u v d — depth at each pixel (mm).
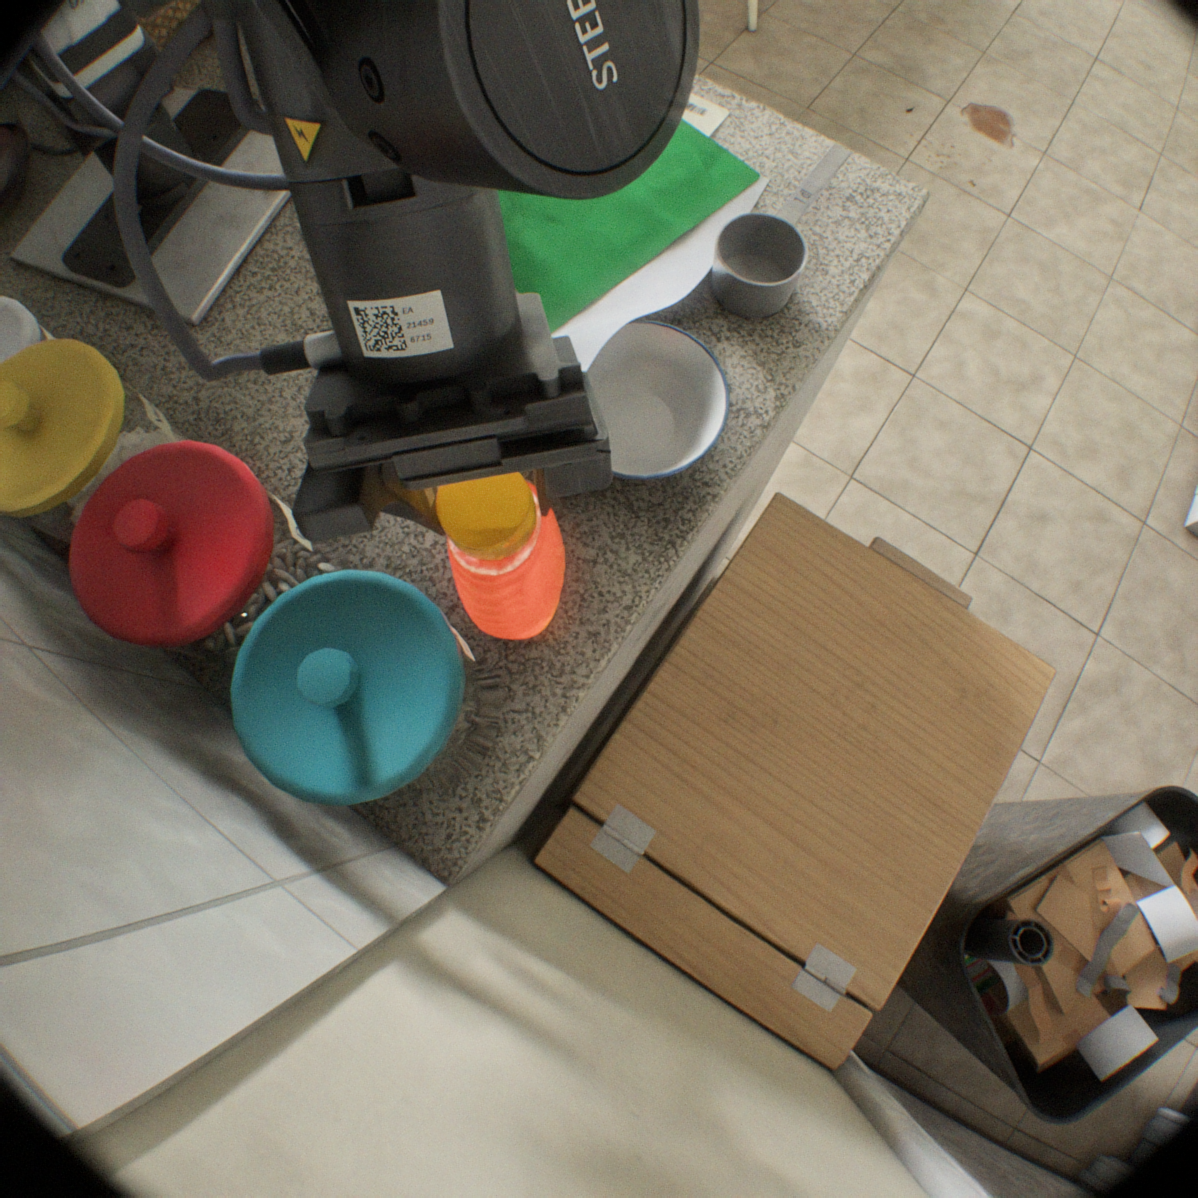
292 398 464
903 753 658
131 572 299
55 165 534
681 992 532
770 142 536
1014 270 1600
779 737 662
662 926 613
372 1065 185
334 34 119
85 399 325
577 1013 339
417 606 295
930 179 1678
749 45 1816
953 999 814
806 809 643
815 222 512
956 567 1380
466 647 341
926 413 1479
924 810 643
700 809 642
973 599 1361
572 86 114
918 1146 421
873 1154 401
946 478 1436
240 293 490
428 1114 180
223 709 392
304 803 341
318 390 200
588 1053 297
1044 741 1281
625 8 113
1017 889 774
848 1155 371
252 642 289
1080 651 1332
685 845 633
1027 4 1933
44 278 497
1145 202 1688
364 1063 184
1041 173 1700
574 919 537
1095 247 1632
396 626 294
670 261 496
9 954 117
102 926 149
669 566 434
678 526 441
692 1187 229
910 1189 366
